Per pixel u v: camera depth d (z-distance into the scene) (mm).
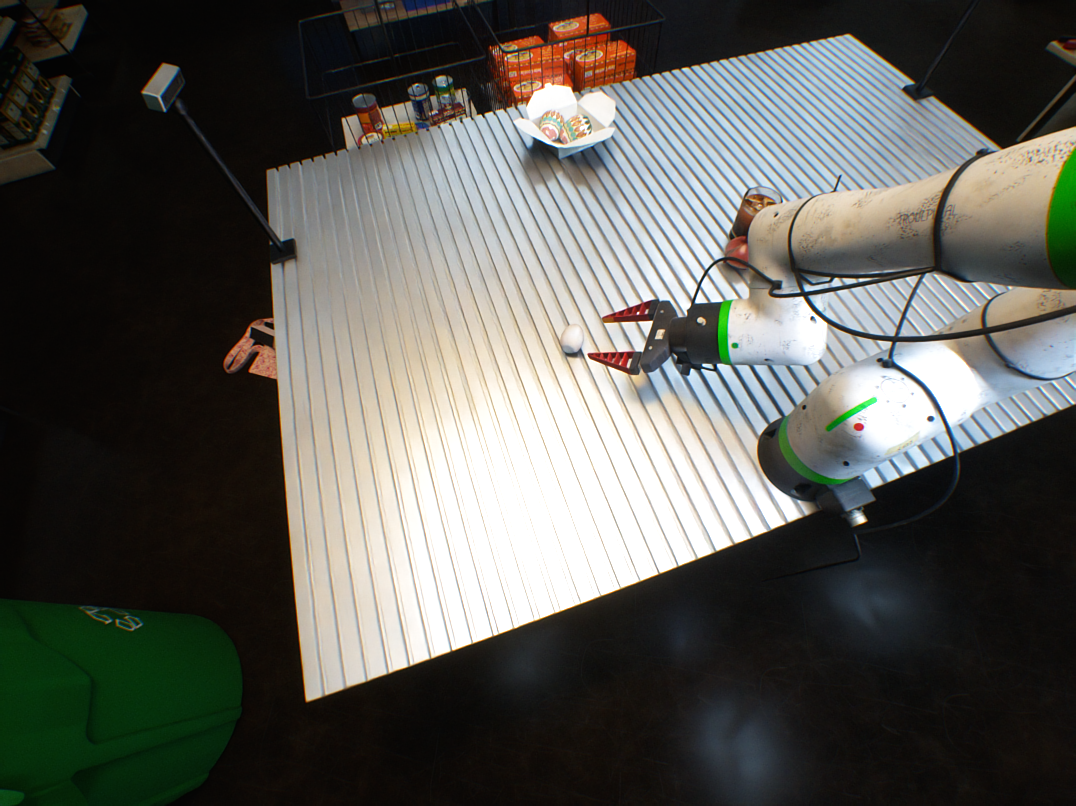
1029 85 2588
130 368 1894
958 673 1270
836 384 580
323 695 642
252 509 1587
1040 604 1340
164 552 1528
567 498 757
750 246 629
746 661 1315
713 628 1360
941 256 392
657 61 2814
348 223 1102
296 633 1397
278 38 3204
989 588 1369
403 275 1014
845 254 494
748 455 783
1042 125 2093
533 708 1285
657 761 1214
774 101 1247
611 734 1248
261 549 1522
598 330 909
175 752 1062
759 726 1239
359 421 838
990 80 2621
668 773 1200
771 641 1336
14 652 766
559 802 1181
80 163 2617
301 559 728
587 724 1261
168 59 3159
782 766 1194
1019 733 1196
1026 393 810
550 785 1199
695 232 1024
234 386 1828
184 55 3171
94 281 2147
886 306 909
